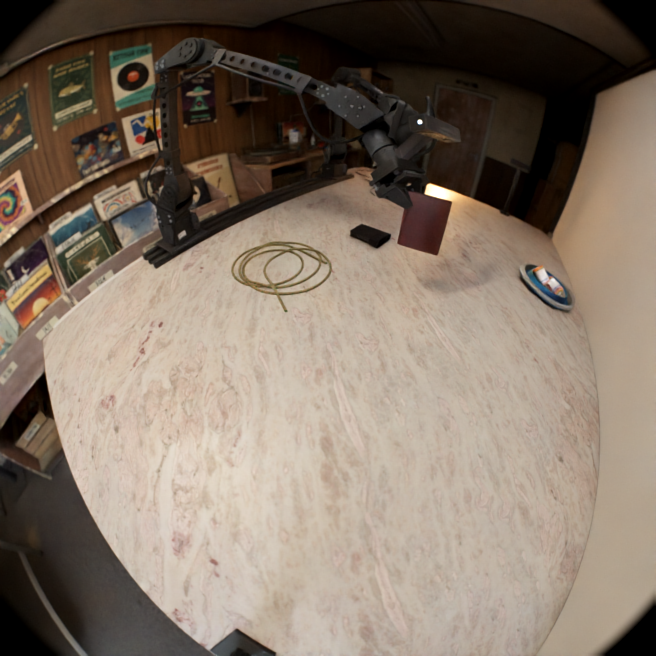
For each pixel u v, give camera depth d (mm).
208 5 400
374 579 183
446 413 336
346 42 1560
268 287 511
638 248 248
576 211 659
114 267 874
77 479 206
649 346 190
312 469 283
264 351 407
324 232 701
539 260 724
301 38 1247
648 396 161
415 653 93
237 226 735
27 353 538
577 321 495
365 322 458
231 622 127
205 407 331
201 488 251
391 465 287
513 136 1998
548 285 553
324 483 271
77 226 843
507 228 906
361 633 127
